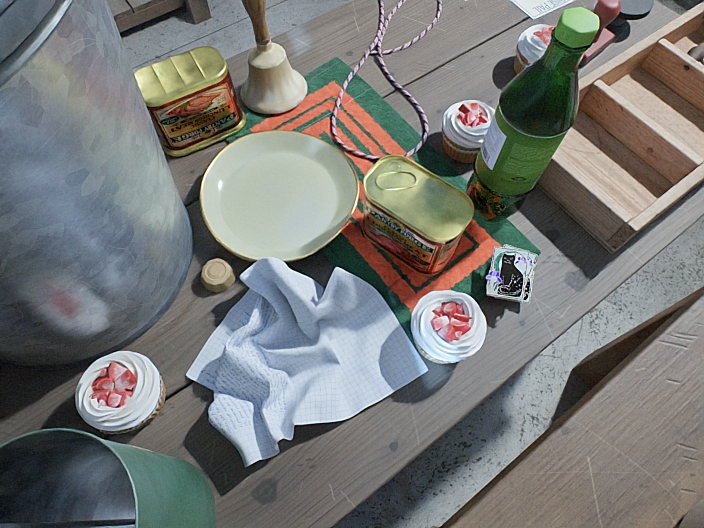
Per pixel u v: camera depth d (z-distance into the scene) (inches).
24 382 17.20
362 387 17.24
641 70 24.47
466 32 25.99
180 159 21.78
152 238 15.29
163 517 10.92
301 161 21.36
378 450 16.43
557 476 15.10
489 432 43.72
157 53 64.62
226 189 20.61
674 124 22.88
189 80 19.36
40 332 13.97
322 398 16.24
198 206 20.68
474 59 25.07
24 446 10.45
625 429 15.78
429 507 40.89
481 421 44.14
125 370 15.63
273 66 21.46
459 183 21.34
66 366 17.19
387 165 17.68
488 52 25.33
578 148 22.10
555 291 19.23
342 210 20.02
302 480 15.96
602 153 21.99
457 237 17.11
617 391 16.33
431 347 16.45
